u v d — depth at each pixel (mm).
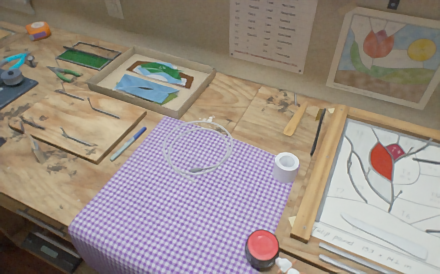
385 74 879
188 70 1133
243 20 957
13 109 992
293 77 1016
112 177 807
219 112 981
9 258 1569
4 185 794
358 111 923
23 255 1579
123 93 990
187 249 672
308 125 939
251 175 810
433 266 633
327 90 994
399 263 636
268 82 1071
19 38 1295
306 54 940
